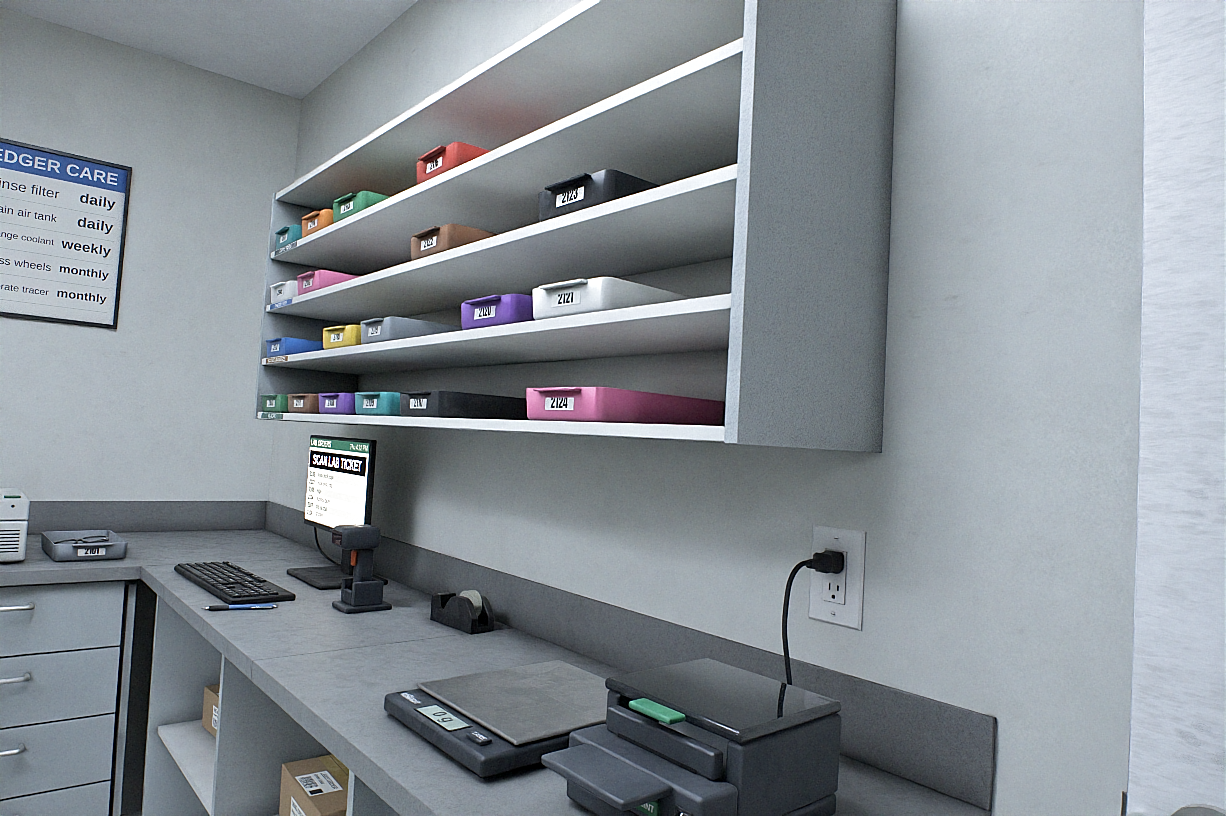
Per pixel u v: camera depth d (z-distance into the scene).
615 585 1.343
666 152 1.152
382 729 0.982
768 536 1.107
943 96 0.956
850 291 0.936
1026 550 0.844
